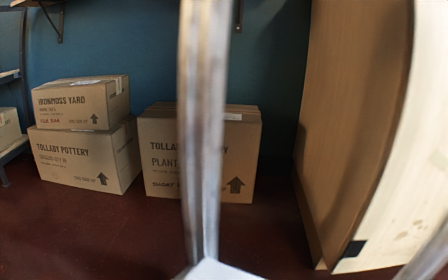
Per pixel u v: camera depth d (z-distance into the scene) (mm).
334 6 532
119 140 816
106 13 774
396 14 275
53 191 822
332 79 590
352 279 550
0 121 776
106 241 640
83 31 805
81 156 801
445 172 343
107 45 838
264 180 1028
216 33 263
